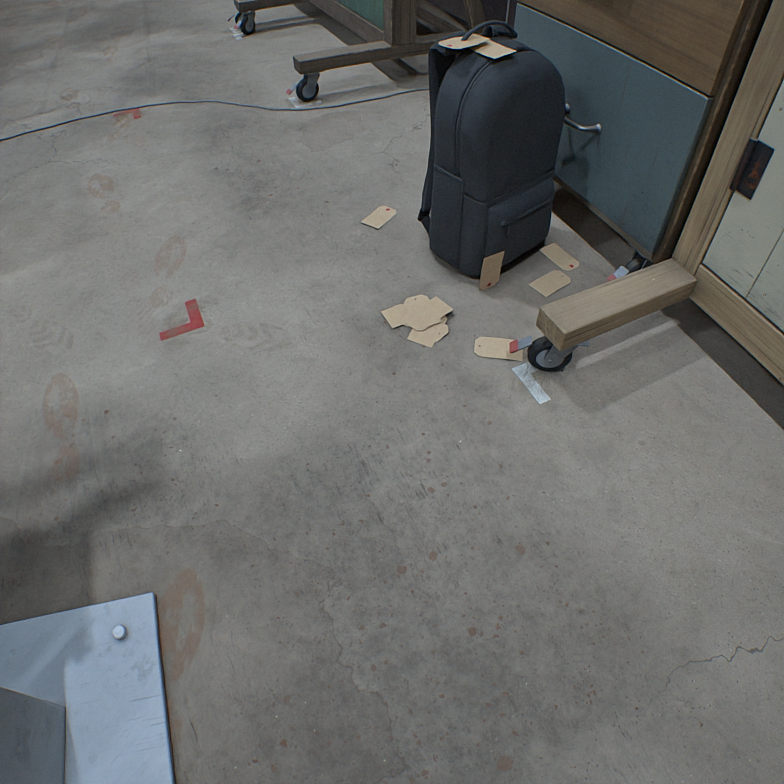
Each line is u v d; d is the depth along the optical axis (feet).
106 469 2.831
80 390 3.173
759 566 2.529
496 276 3.768
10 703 1.683
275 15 8.041
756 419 3.122
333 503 2.756
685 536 2.646
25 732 1.714
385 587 2.484
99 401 3.124
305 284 3.806
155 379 3.243
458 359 3.388
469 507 2.756
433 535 2.656
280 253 4.026
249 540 2.612
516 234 3.634
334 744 2.038
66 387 3.185
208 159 4.951
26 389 3.166
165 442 2.957
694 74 2.631
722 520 2.699
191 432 3.005
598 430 3.066
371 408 3.141
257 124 5.415
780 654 2.246
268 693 2.158
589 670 2.239
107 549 2.538
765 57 2.286
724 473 2.883
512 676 2.228
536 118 3.237
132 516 2.662
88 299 3.699
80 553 2.514
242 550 2.577
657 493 2.807
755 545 2.603
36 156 5.122
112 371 3.276
